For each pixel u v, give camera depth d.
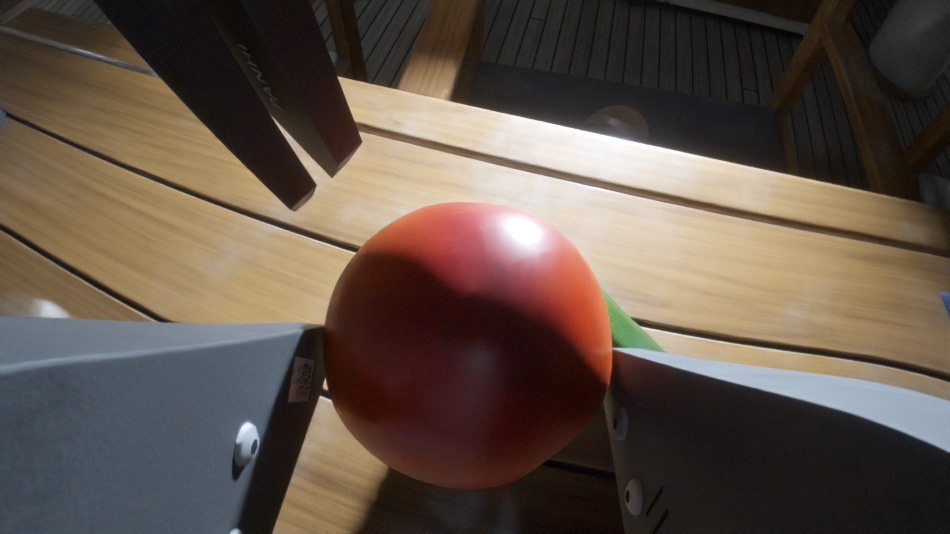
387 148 0.377
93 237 0.321
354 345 0.078
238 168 0.365
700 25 1.606
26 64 0.447
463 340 0.071
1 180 0.351
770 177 0.350
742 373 0.055
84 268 0.305
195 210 0.340
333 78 0.088
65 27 0.483
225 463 0.051
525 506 0.219
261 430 0.063
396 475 0.231
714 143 0.722
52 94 0.417
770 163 0.693
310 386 0.087
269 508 0.064
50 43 0.469
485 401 0.069
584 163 0.364
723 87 1.419
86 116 0.399
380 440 0.074
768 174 0.352
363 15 1.647
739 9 1.511
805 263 0.302
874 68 1.428
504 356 0.071
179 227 0.331
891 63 1.366
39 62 0.448
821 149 1.256
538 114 0.765
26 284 0.292
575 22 1.613
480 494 0.224
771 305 0.285
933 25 1.199
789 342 0.267
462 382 0.069
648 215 0.335
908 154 0.668
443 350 0.071
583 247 0.321
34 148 0.374
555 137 0.381
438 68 0.550
